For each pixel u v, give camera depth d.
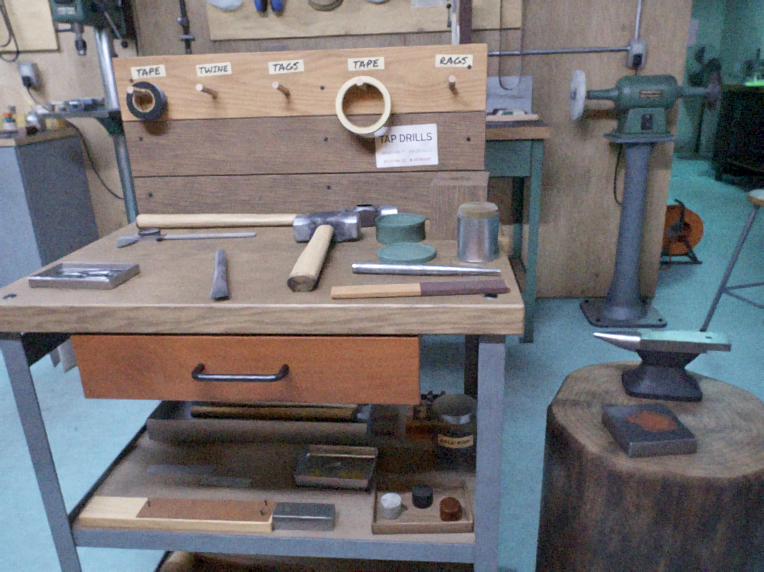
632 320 2.712
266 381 0.736
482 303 0.715
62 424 2.088
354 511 0.939
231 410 1.190
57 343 0.914
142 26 2.775
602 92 2.489
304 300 0.744
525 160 2.311
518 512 1.601
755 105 5.794
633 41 2.575
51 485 0.873
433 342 2.615
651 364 1.018
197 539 0.888
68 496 1.724
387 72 1.041
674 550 0.859
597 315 2.780
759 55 5.850
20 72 2.846
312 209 1.135
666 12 2.571
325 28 2.690
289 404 1.219
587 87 2.698
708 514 0.829
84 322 0.765
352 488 0.985
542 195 2.877
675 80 2.425
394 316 0.725
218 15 2.711
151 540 0.897
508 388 2.220
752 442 0.890
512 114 2.497
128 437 1.999
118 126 2.641
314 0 2.604
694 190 5.479
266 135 1.095
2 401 2.253
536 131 2.253
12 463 1.883
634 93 2.429
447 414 0.980
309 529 0.902
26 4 2.767
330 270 0.853
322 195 1.124
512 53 2.660
